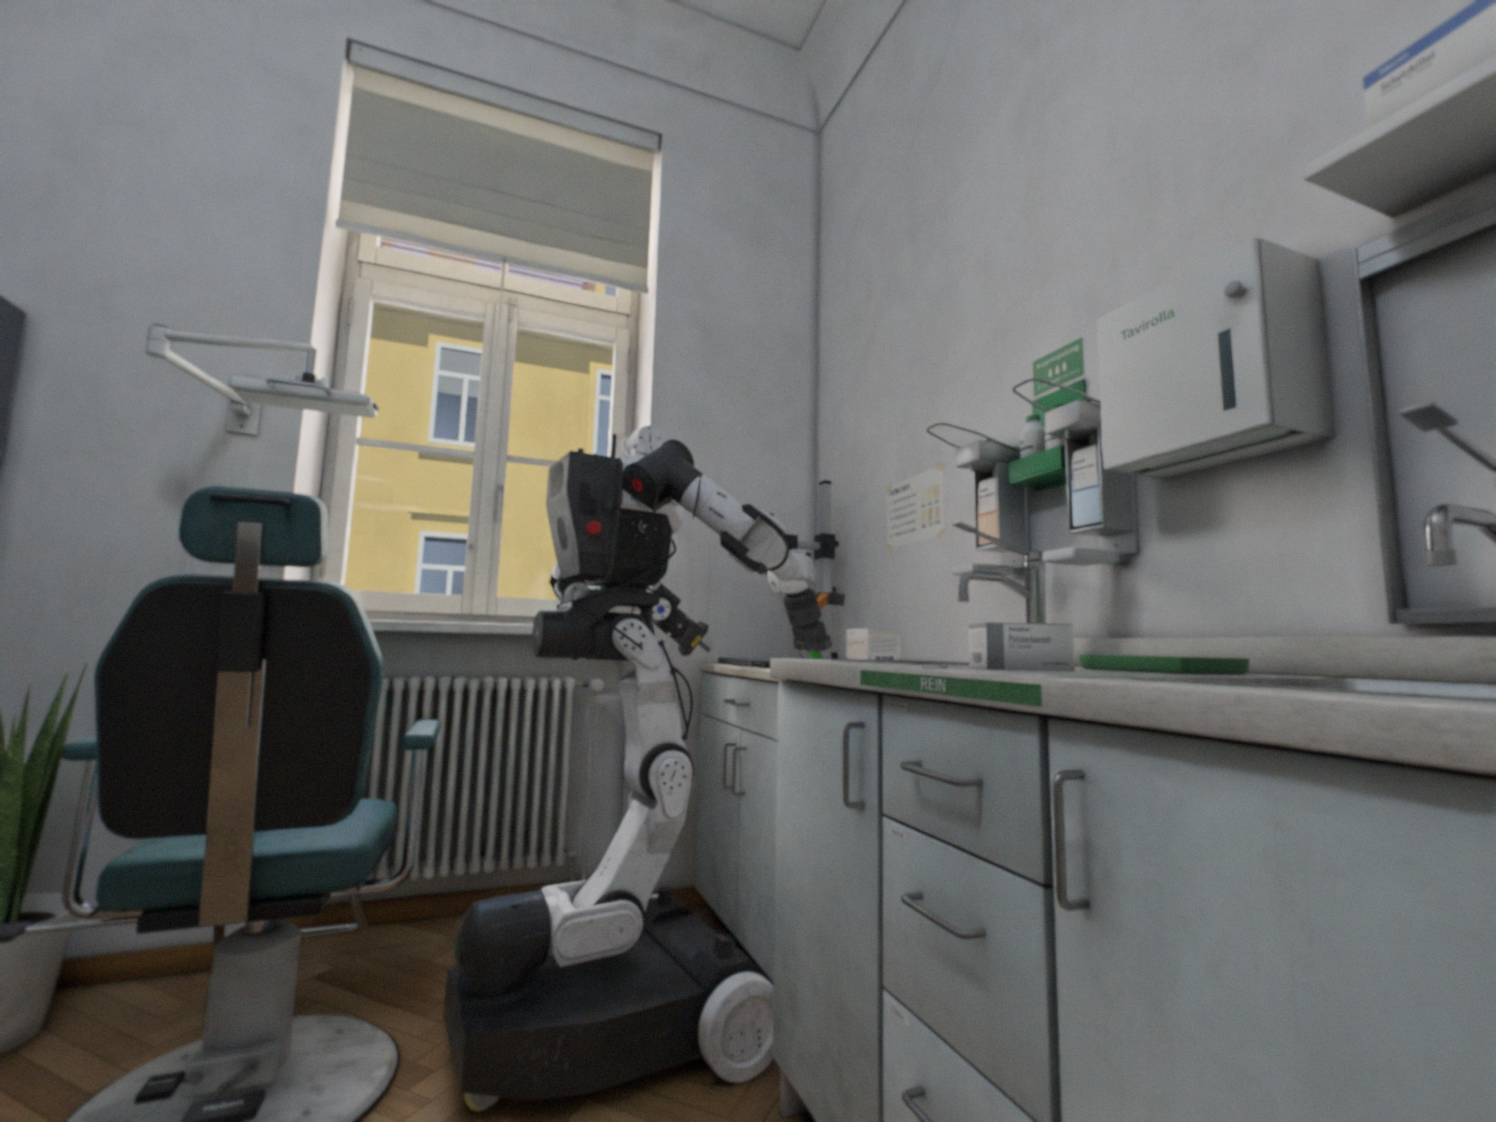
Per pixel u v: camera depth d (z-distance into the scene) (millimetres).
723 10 2564
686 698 2441
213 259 2052
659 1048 1398
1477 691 747
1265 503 1128
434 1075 1423
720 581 2540
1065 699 701
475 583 2483
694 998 1448
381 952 1972
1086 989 676
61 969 1735
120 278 1960
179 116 2061
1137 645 1308
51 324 1890
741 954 1551
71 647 1827
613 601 1611
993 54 1873
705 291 2654
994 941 798
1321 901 495
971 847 846
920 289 2130
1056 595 1532
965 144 1964
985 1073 797
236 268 2071
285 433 2070
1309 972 499
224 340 1663
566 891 1626
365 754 1264
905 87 2299
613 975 1526
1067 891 706
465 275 2610
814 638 1732
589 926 1473
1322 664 1016
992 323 1800
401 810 2120
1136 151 1413
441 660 2338
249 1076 1270
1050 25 1674
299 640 1205
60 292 1905
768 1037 1473
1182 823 596
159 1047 1497
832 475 2606
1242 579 1154
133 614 1119
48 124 1939
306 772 1215
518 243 2441
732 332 2678
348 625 1232
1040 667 994
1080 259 1534
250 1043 1303
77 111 1967
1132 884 637
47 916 1604
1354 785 481
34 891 1746
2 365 1782
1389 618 935
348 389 2413
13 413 1838
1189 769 593
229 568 1978
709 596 2517
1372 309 1001
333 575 2330
